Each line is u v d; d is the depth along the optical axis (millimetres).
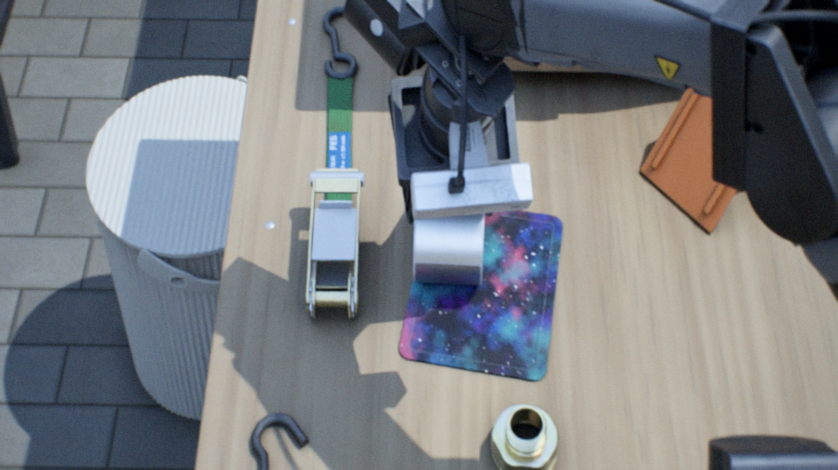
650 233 1199
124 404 2031
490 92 951
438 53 956
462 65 914
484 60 957
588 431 1069
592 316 1140
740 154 785
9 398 2036
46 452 1977
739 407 1084
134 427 2005
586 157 1257
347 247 1141
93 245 2226
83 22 2574
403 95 1071
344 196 1219
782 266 1176
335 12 1374
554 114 1292
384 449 1057
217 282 1790
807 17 740
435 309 1141
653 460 1052
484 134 1035
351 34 1362
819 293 1157
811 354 1117
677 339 1126
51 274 2187
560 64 875
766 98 753
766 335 1129
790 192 777
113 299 2156
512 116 1058
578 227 1203
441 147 1036
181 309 1844
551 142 1269
